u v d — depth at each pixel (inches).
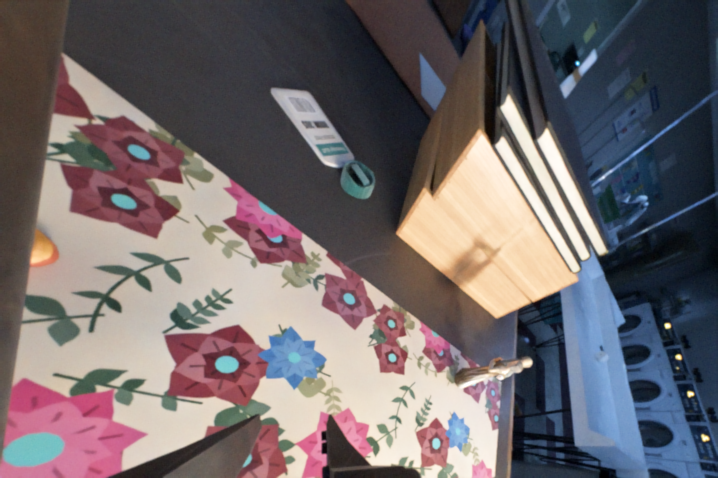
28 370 4.39
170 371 5.62
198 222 6.61
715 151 156.42
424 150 12.91
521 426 87.76
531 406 97.09
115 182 5.67
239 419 6.30
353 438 8.29
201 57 7.60
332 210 9.77
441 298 13.56
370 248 10.73
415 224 11.40
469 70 10.27
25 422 4.26
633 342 127.51
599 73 143.41
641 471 48.62
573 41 216.46
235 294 6.84
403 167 13.77
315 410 7.64
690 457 93.74
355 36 13.33
